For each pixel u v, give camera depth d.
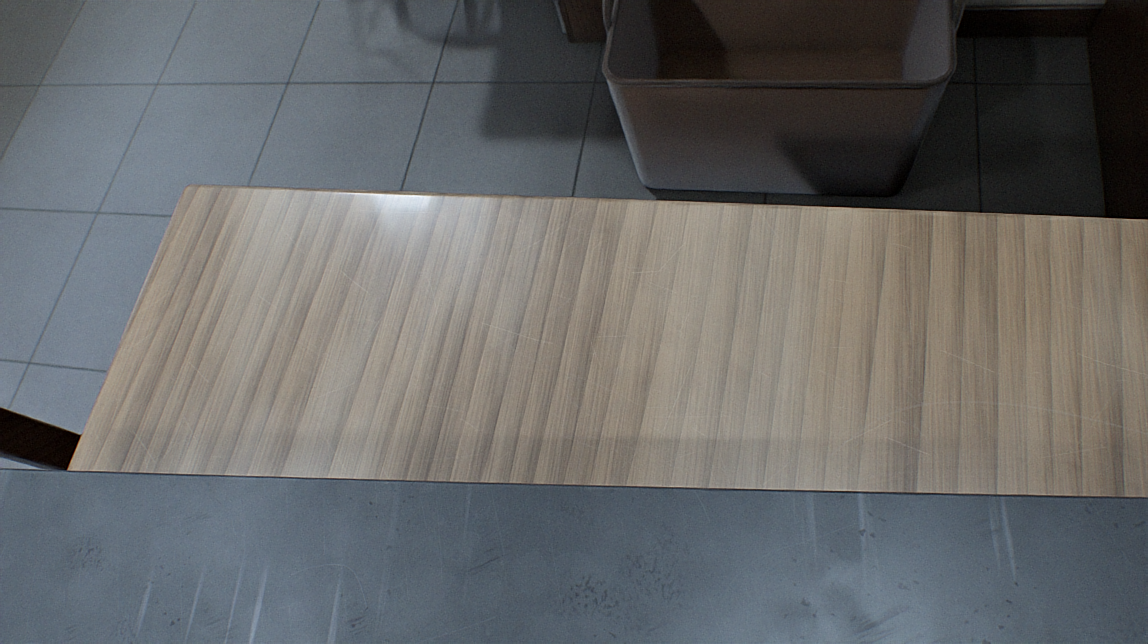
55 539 0.313
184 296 0.410
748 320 0.343
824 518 0.260
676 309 0.352
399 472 0.346
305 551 0.290
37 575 0.308
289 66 1.511
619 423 0.336
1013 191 1.117
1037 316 0.320
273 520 0.298
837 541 0.256
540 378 0.351
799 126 1.025
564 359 0.353
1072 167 1.114
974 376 0.315
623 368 0.346
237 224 0.423
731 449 0.322
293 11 1.575
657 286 0.359
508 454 0.340
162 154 1.481
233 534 0.298
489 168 1.315
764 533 0.261
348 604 0.279
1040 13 1.171
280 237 0.413
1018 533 0.246
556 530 0.275
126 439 0.381
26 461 0.615
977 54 1.222
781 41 1.271
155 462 0.372
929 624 0.241
